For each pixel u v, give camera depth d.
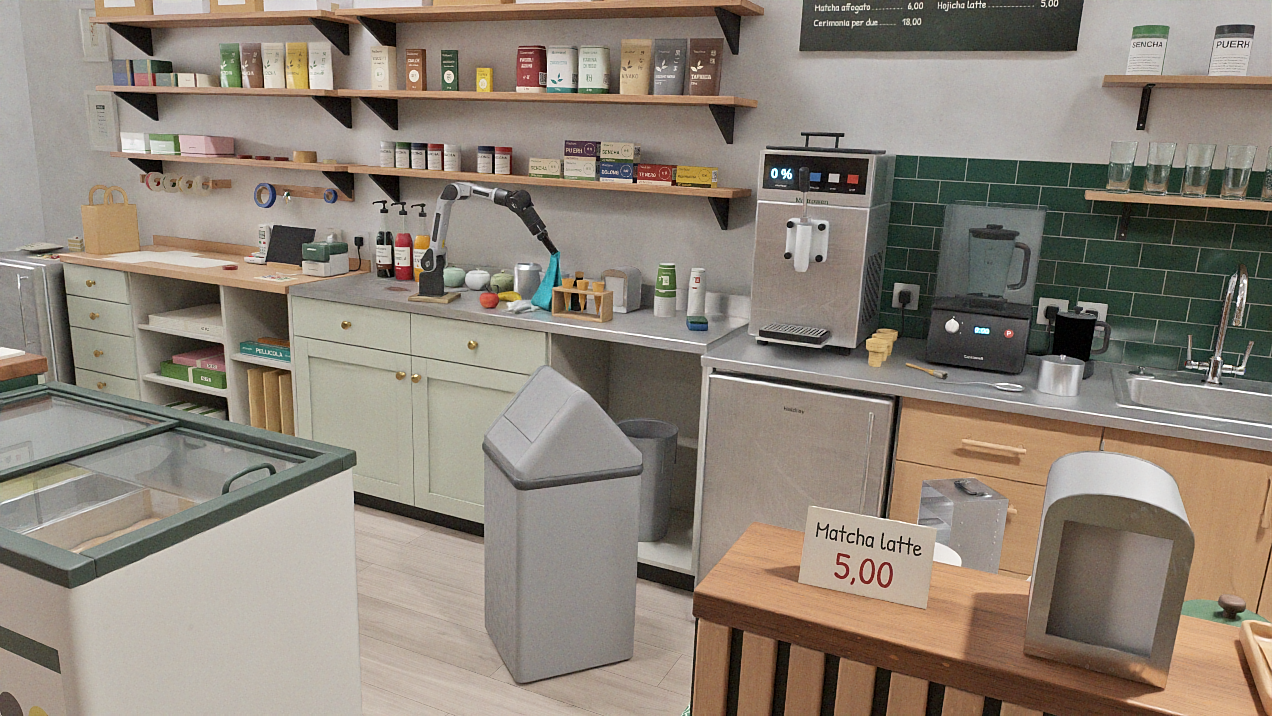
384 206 3.756
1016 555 2.423
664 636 2.825
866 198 2.589
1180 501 0.744
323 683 1.889
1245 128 2.515
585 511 2.484
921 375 2.533
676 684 2.578
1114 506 0.709
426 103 3.675
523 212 3.137
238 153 4.179
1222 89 2.519
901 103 2.892
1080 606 0.765
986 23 2.728
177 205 4.424
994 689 0.748
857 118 2.960
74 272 4.102
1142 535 0.732
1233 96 2.512
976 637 0.789
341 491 1.859
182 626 1.542
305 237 3.935
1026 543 2.405
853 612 0.824
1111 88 2.634
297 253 3.939
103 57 4.407
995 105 2.776
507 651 2.589
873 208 2.650
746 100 2.981
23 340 4.188
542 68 3.263
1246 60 2.378
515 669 2.530
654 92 3.086
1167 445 2.212
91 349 4.162
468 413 3.295
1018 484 2.384
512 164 3.558
